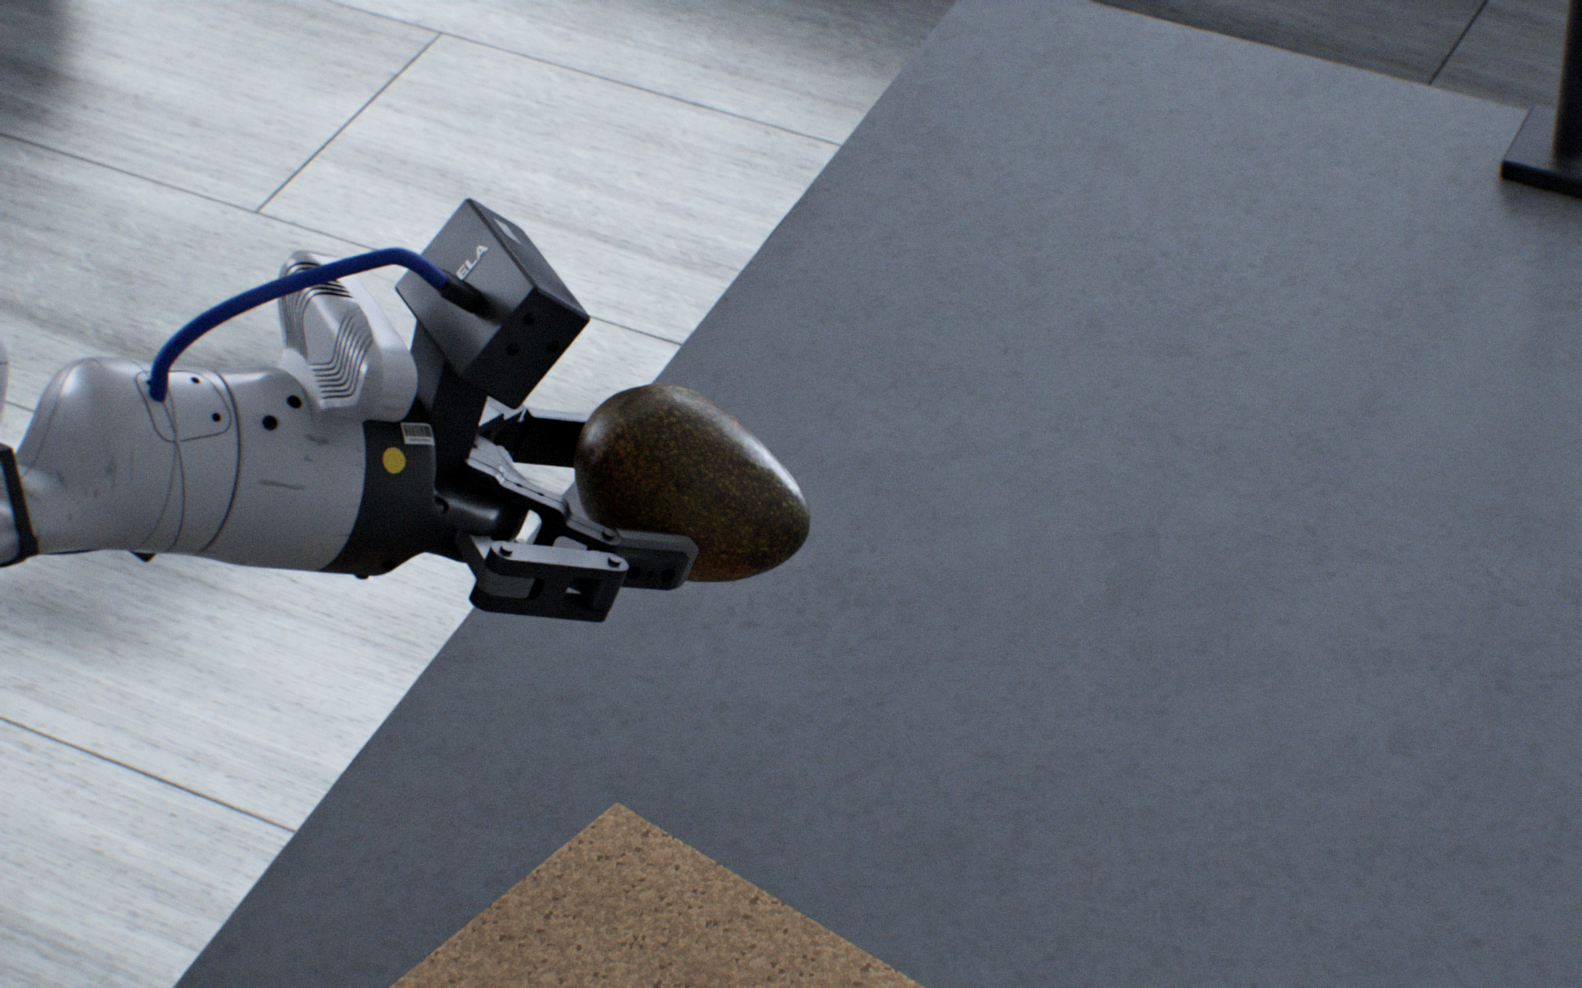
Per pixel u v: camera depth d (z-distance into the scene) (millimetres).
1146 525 1924
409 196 3398
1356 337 2033
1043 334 2039
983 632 1868
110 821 2828
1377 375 2009
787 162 3425
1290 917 1724
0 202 3405
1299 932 1717
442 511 1494
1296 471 1952
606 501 1558
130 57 3571
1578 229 2100
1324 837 1760
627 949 1714
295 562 1479
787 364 2024
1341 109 2188
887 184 2141
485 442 1552
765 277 2080
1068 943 1715
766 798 1786
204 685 2935
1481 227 2103
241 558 1468
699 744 1814
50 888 2777
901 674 1847
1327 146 2161
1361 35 3559
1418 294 2059
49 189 3418
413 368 1440
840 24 3586
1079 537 1918
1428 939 1712
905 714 1826
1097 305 2057
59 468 1419
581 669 1853
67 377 1433
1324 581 1890
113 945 2735
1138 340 2034
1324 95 2198
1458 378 2006
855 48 3556
